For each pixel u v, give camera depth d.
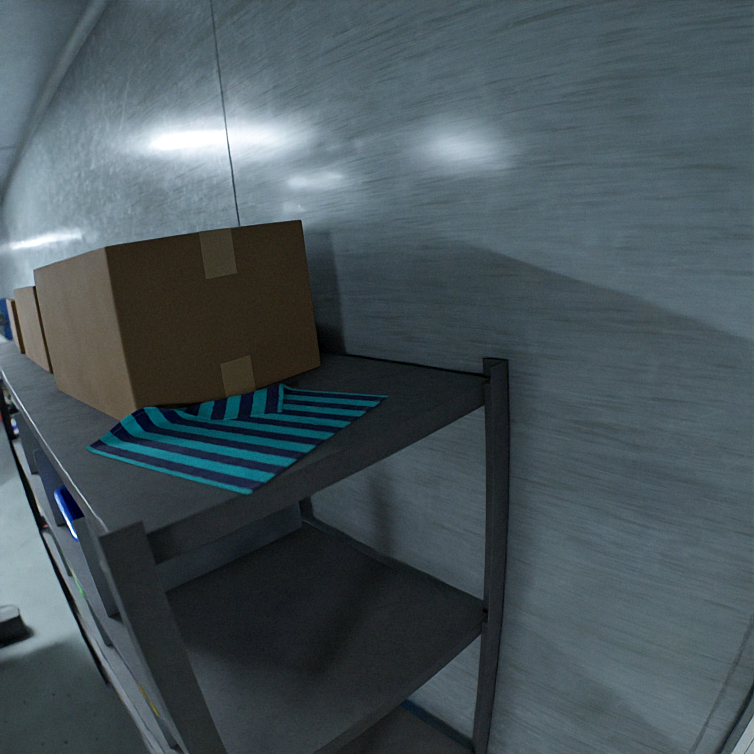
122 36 1.333
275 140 0.893
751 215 0.360
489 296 0.636
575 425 0.577
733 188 0.367
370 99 0.697
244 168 0.991
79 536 0.769
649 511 0.513
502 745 0.788
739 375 0.404
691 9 0.336
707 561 0.456
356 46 0.685
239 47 0.904
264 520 0.995
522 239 0.576
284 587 0.861
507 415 0.631
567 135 0.492
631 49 0.401
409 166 0.679
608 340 0.519
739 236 0.375
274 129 0.887
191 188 1.185
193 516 0.393
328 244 0.854
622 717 0.569
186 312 0.630
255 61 0.877
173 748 0.898
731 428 0.419
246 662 0.686
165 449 0.534
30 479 1.440
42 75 1.933
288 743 0.532
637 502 0.524
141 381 0.596
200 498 0.420
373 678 0.627
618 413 0.527
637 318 0.486
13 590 2.937
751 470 0.405
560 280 0.551
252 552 0.981
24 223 3.392
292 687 0.629
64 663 2.282
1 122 2.392
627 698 0.560
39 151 2.545
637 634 0.542
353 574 0.873
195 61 1.041
